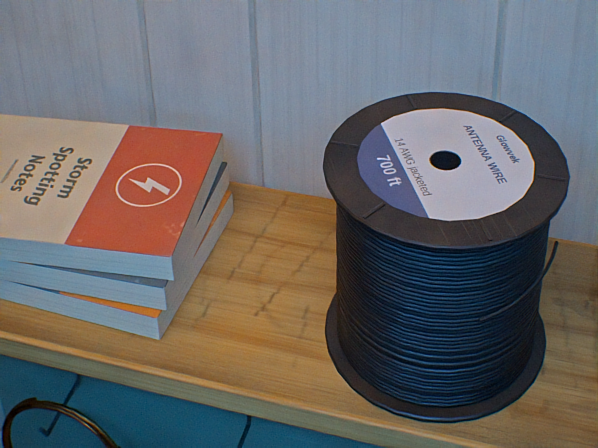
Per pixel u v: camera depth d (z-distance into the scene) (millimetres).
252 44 800
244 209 837
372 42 764
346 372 685
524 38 724
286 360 701
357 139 665
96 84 868
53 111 899
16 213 738
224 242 804
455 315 614
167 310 725
